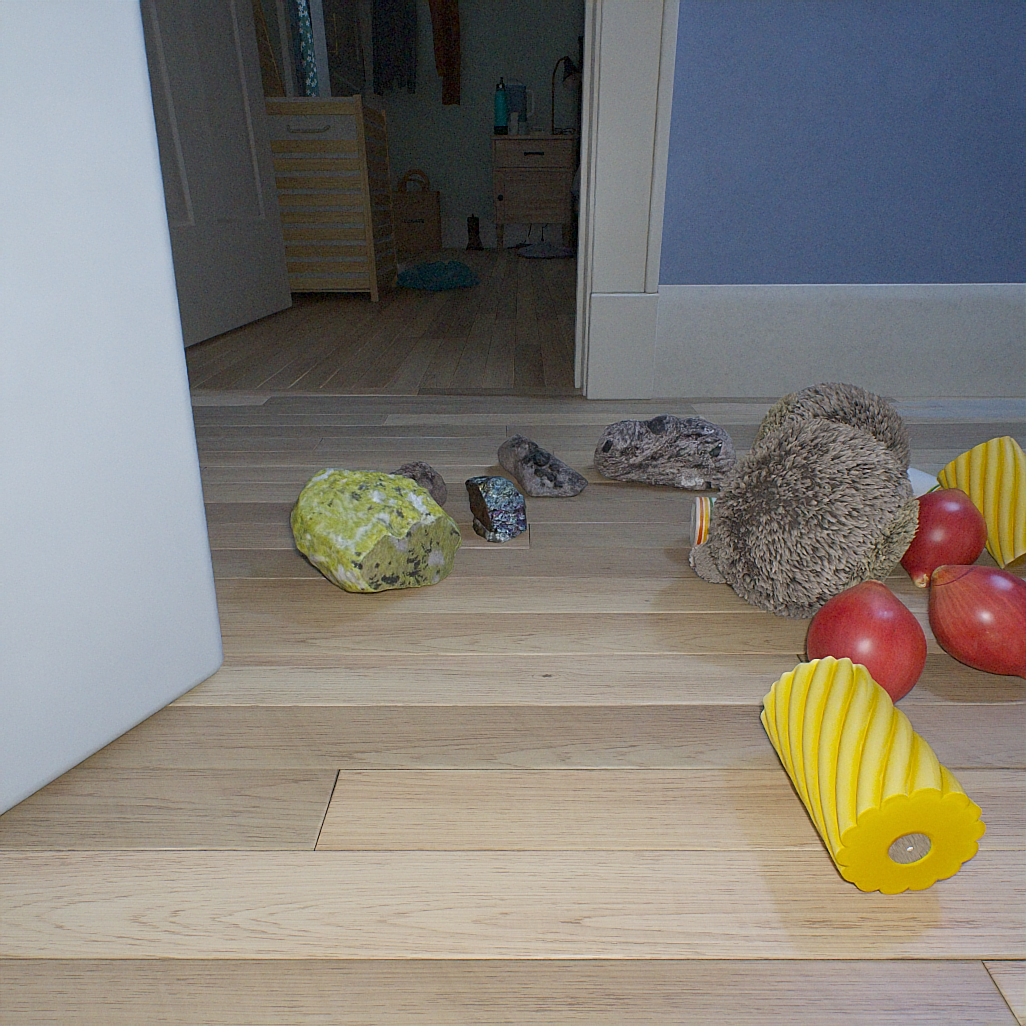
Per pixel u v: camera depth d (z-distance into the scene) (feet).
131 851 1.207
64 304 1.168
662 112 3.278
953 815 1.053
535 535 2.321
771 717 1.327
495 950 1.045
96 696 1.360
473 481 2.339
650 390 3.820
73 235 1.159
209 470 2.887
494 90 13.972
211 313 5.400
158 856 1.198
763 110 3.350
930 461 2.943
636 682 1.618
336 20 11.527
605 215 3.494
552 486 2.635
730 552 1.802
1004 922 1.082
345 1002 0.979
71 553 1.262
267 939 1.063
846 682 1.254
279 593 1.992
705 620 1.852
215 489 2.699
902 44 3.237
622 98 3.283
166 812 1.283
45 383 1.167
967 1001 0.976
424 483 2.418
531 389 4.068
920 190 3.492
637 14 3.147
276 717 1.516
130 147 1.212
